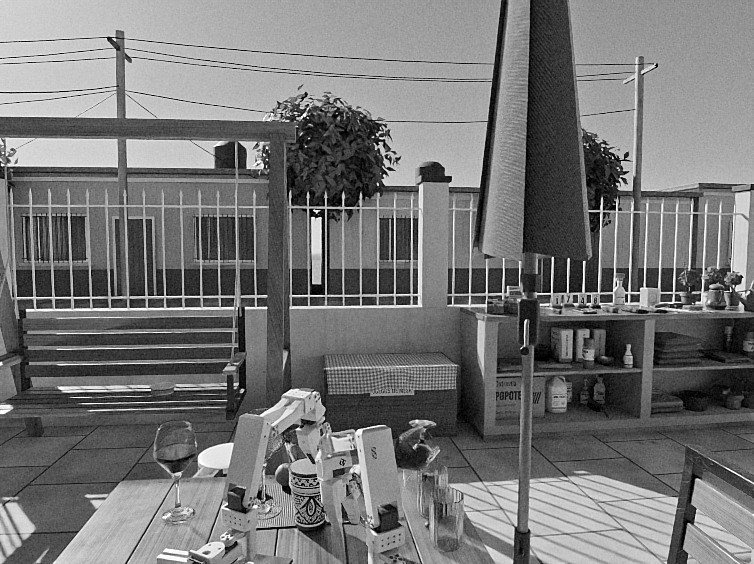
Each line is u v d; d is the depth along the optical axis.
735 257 4.235
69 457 3.047
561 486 2.698
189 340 2.885
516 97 1.482
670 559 1.061
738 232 4.201
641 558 2.046
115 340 2.837
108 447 3.213
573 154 1.462
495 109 1.568
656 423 3.503
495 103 1.571
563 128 1.457
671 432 3.489
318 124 12.468
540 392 3.508
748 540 0.879
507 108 1.503
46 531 2.230
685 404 3.676
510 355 3.831
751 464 2.941
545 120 1.457
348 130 11.974
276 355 2.485
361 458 0.758
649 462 2.994
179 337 2.877
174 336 2.873
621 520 2.345
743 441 3.304
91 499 2.532
